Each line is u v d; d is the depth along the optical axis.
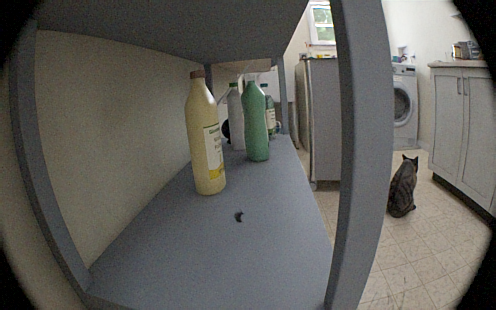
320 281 0.225
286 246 0.297
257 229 0.346
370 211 0.133
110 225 0.348
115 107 0.386
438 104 1.192
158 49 0.501
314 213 0.370
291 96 2.475
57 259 0.190
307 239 0.306
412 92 2.092
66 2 0.138
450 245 0.721
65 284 0.208
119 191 0.390
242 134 0.795
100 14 0.206
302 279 0.233
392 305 0.565
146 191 0.492
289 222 0.355
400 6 1.943
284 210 0.393
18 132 0.146
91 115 0.317
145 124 0.504
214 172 0.469
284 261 0.268
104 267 0.258
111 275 0.244
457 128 1.003
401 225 1.006
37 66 0.187
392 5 2.120
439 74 1.097
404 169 1.072
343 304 0.160
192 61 0.850
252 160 0.678
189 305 0.207
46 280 0.175
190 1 0.247
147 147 0.510
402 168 1.085
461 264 0.577
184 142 0.752
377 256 0.842
